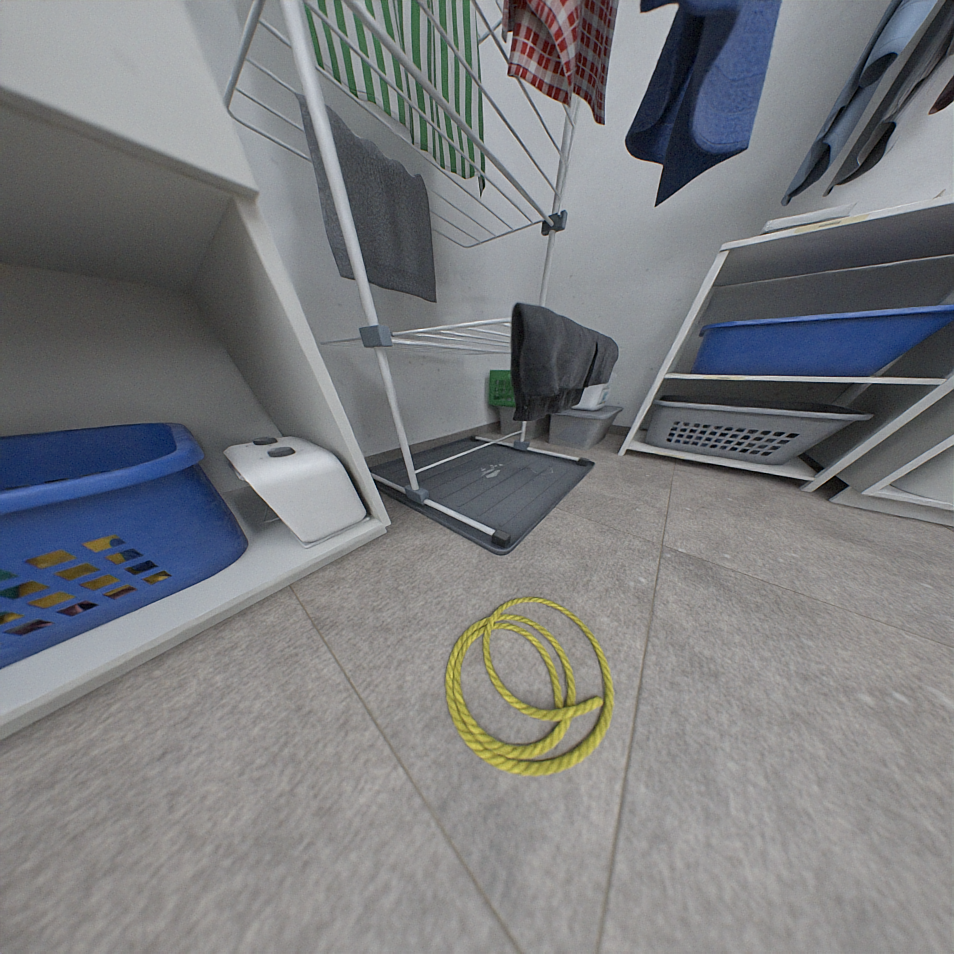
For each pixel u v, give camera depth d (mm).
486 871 193
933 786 233
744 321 702
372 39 368
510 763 240
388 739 261
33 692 238
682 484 841
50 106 130
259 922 175
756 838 207
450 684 300
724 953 166
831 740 262
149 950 166
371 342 413
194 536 324
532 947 168
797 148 707
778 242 598
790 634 367
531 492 775
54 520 224
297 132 469
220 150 173
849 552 532
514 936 171
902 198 659
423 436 1093
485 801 224
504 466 978
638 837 207
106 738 260
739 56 290
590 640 352
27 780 234
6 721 226
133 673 315
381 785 232
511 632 367
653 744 258
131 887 186
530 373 268
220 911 178
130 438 425
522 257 1071
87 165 166
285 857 198
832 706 288
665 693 299
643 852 201
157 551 297
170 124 156
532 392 283
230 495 603
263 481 314
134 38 138
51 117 136
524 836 207
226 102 355
